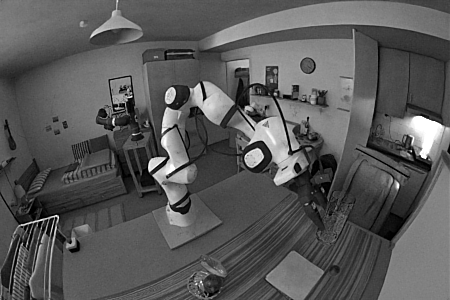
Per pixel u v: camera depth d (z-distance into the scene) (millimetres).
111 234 680
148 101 2664
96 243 593
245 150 474
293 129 2348
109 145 2714
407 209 1095
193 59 2717
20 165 1158
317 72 1971
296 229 731
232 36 2335
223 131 4155
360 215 1196
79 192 1744
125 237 682
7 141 869
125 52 2396
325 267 485
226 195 1048
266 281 488
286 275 497
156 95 2530
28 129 1461
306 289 411
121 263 527
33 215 1010
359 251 493
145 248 641
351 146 1545
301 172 387
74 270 384
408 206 1087
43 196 1314
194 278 509
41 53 1016
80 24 930
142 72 2718
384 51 1205
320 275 454
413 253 205
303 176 389
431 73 696
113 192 2124
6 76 718
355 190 1275
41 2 300
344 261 478
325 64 1827
